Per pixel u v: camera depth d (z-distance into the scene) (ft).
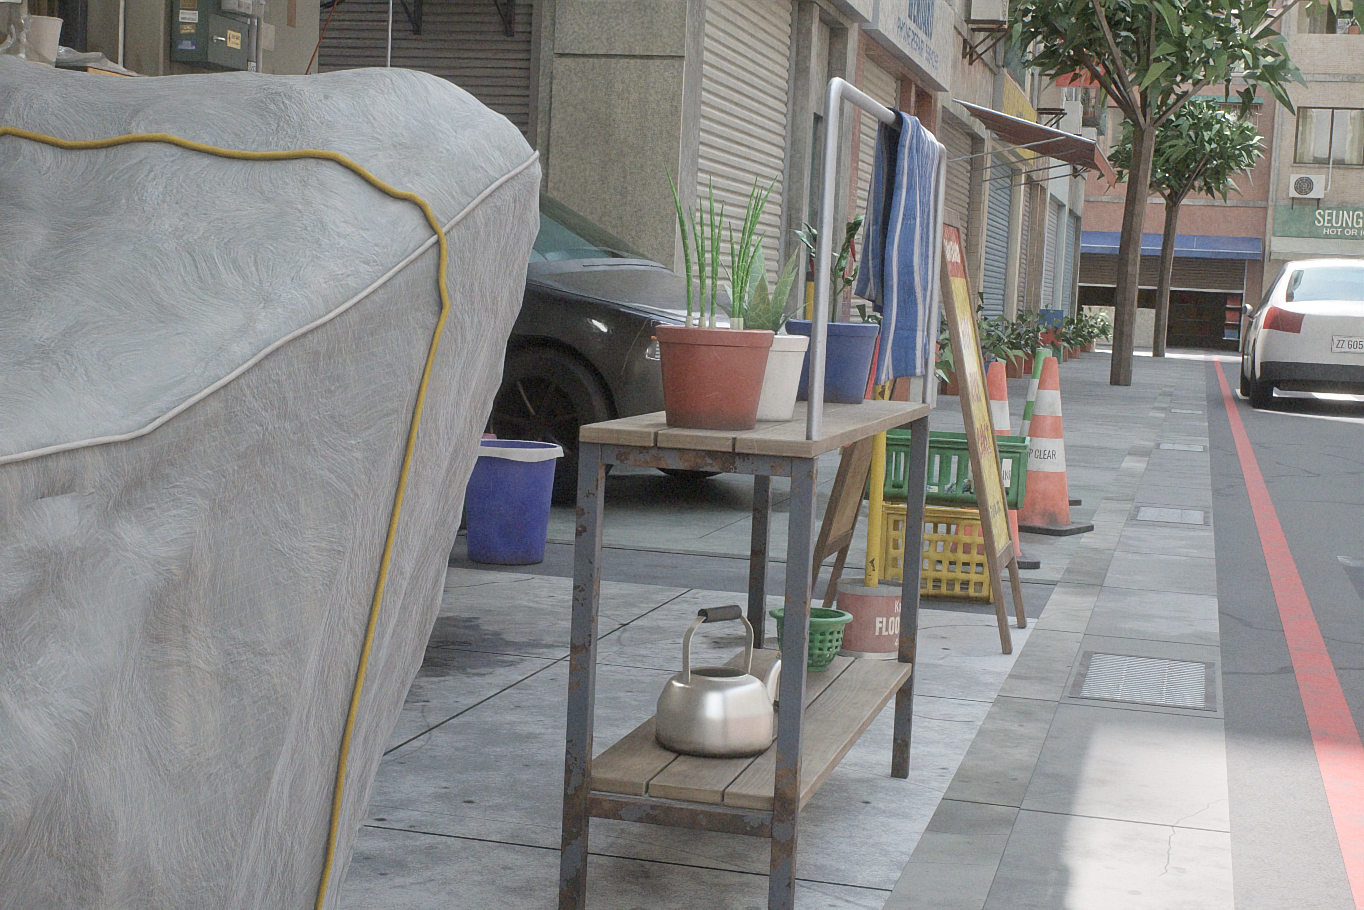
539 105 34.052
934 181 11.108
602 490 8.764
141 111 6.169
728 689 9.372
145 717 5.005
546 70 33.977
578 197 33.916
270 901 5.755
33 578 4.577
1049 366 25.941
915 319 10.176
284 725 5.428
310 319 5.720
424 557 6.694
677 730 9.381
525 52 34.217
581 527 8.733
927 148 10.736
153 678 5.072
